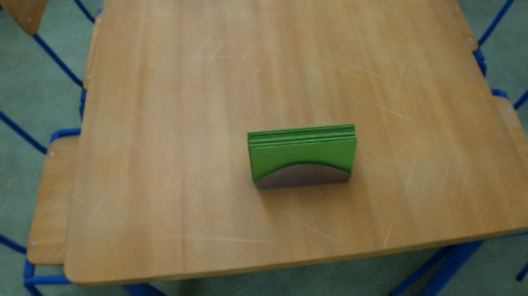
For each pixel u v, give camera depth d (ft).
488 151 2.634
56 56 4.057
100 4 7.427
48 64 6.687
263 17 3.331
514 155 2.613
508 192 2.479
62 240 3.462
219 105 2.884
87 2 7.481
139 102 2.921
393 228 2.391
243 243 2.373
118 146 2.736
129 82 3.022
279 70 3.032
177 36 3.251
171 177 2.605
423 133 2.720
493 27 4.337
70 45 6.896
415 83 2.939
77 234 2.421
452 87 2.913
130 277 2.283
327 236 2.380
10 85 6.485
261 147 2.244
